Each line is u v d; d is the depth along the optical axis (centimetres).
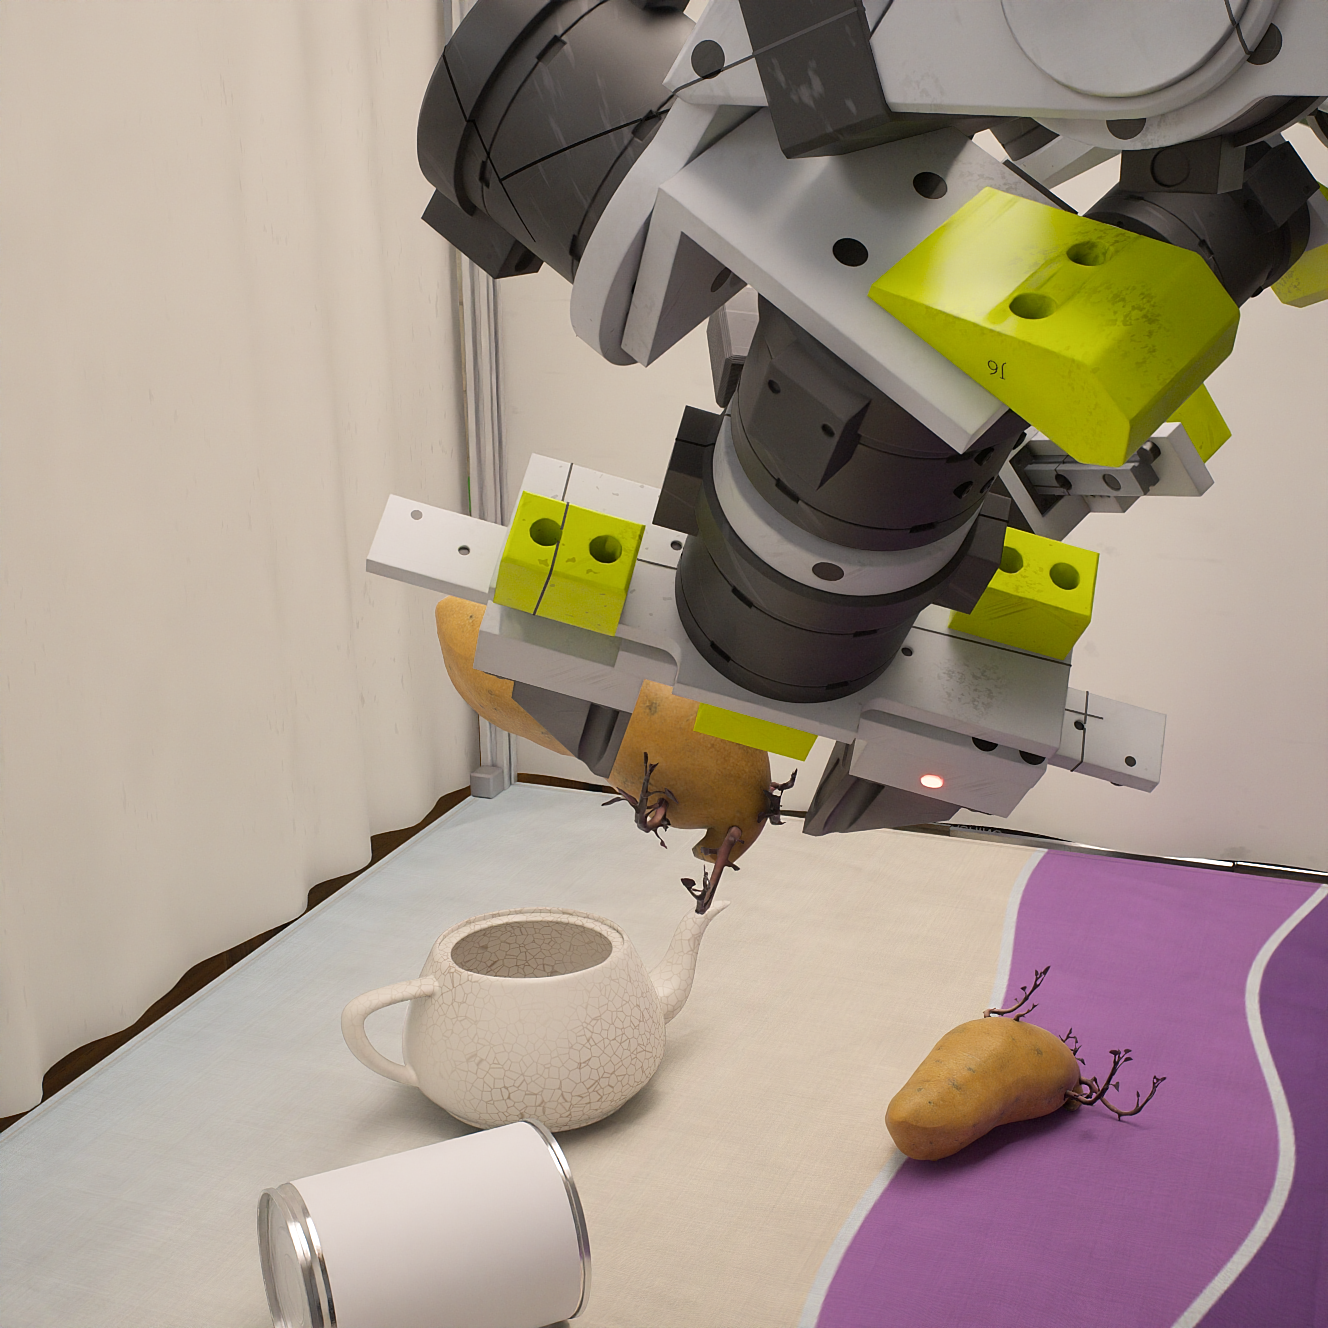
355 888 122.4
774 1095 96.5
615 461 133.4
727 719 45.9
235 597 109.6
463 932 96.9
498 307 130.9
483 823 133.1
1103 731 48.6
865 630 41.9
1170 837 125.6
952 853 127.0
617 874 124.2
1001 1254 83.1
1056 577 46.6
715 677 45.2
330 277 118.4
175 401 103.4
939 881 122.5
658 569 46.3
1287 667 120.8
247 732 112.1
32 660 95.3
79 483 97.1
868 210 36.0
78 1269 82.8
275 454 113.9
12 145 90.0
